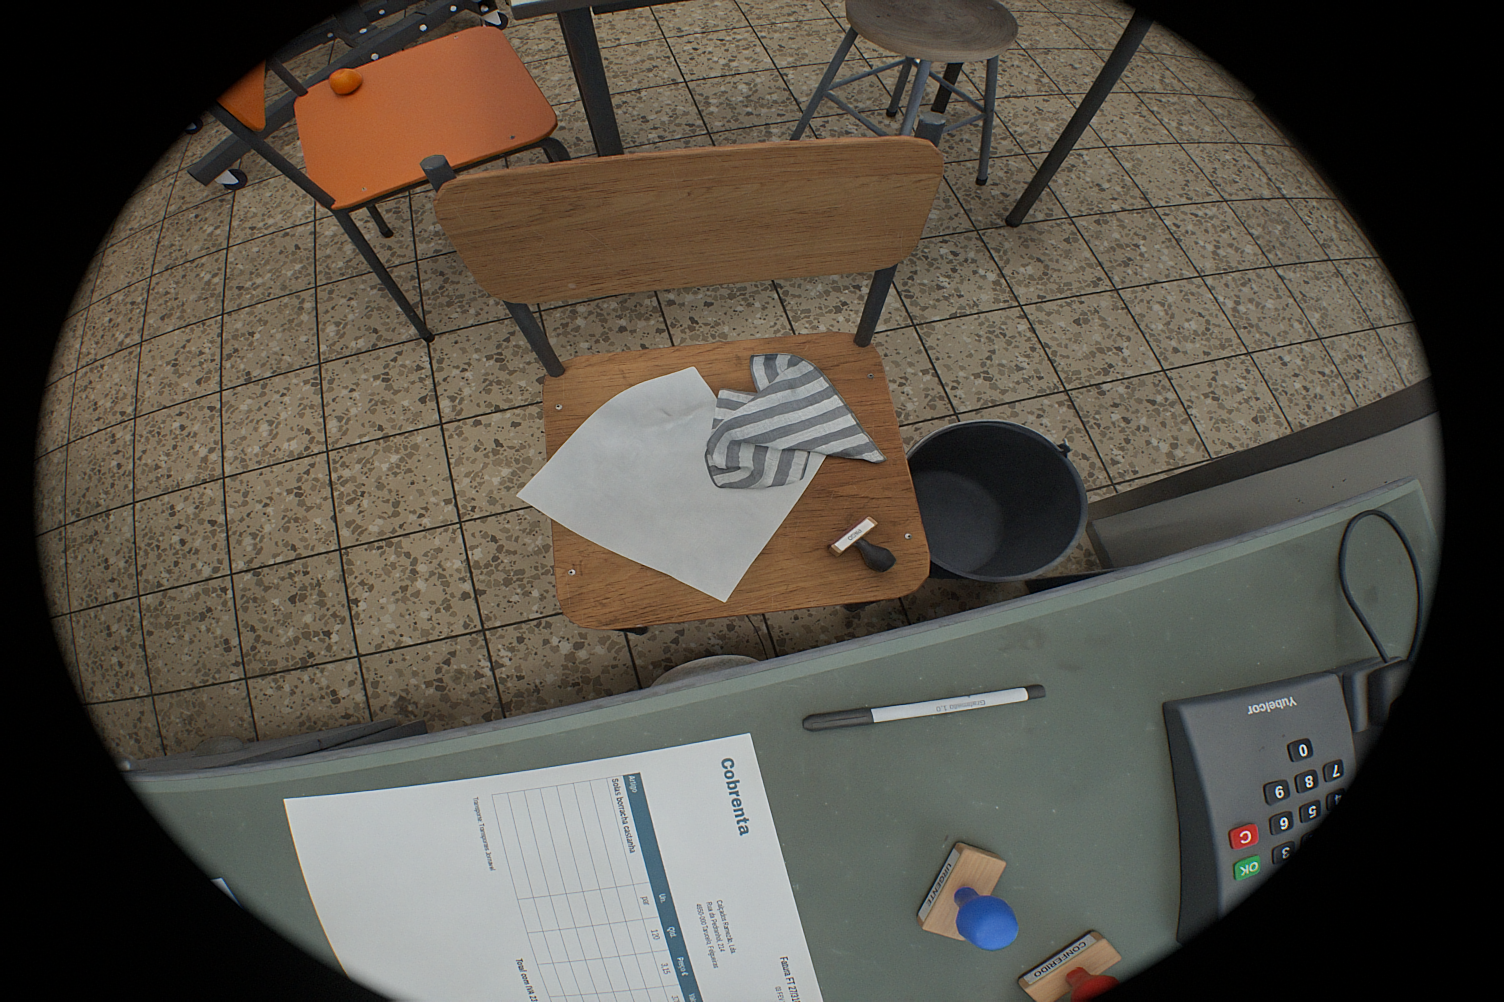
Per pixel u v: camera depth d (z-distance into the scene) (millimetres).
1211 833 298
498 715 1046
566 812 335
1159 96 1493
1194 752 320
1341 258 1345
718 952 313
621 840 331
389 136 856
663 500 693
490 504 1153
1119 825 332
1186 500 858
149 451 1184
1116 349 1250
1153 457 1182
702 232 509
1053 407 1211
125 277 1322
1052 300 1282
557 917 318
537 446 1185
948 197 1359
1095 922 315
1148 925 312
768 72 1480
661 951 313
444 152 843
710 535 675
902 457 709
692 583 667
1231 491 767
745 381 736
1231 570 375
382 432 1194
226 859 320
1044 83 1487
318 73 1324
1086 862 326
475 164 860
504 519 1145
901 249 557
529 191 440
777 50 1507
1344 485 593
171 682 1049
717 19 1550
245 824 328
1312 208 1392
